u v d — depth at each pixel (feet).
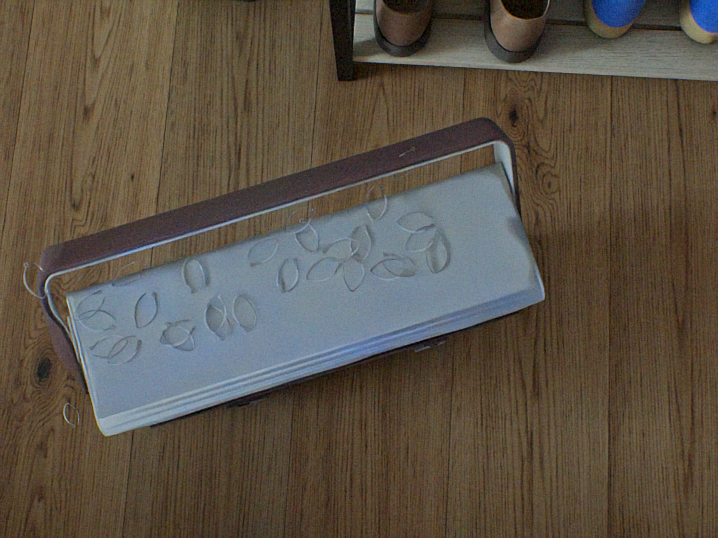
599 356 2.727
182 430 2.692
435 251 1.778
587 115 2.870
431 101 2.881
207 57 2.912
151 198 2.826
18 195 2.829
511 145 1.731
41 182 2.837
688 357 2.725
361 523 2.640
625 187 2.825
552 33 2.713
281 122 2.870
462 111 2.874
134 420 1.729
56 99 2.888
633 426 2.688
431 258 1.776
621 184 2.827
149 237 1.689
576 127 2.863
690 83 2.888
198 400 1.736
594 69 2.692
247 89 2.891
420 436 2.685
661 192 2.822
